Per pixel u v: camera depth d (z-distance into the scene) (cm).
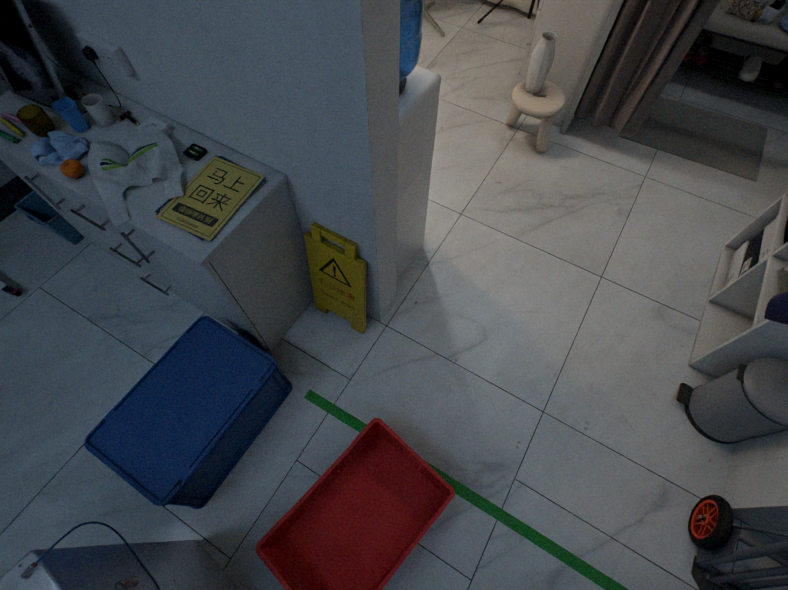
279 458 176.6
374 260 159.3
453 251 226.0
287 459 176.5
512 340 201.7
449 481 172.4
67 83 166.3
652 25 204.5
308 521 164.4
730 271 214.7
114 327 205.0
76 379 192.8
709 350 197.5
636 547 161.8
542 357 197.7
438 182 249.2
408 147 144.9
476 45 312.3
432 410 186.0
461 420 184.0
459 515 166.7
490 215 237.5
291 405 187.1
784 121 272.8
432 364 196.0
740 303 201.3
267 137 133.3
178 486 142.4
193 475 146.6
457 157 258.8
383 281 178.0
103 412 185.8
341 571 156.7
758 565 159.4
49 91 150.7
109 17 128.5
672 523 165.6
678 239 229.6
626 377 193.2
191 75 129.1
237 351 165.2
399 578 157.0
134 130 154.1
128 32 129.3
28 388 190.9
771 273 171.3
